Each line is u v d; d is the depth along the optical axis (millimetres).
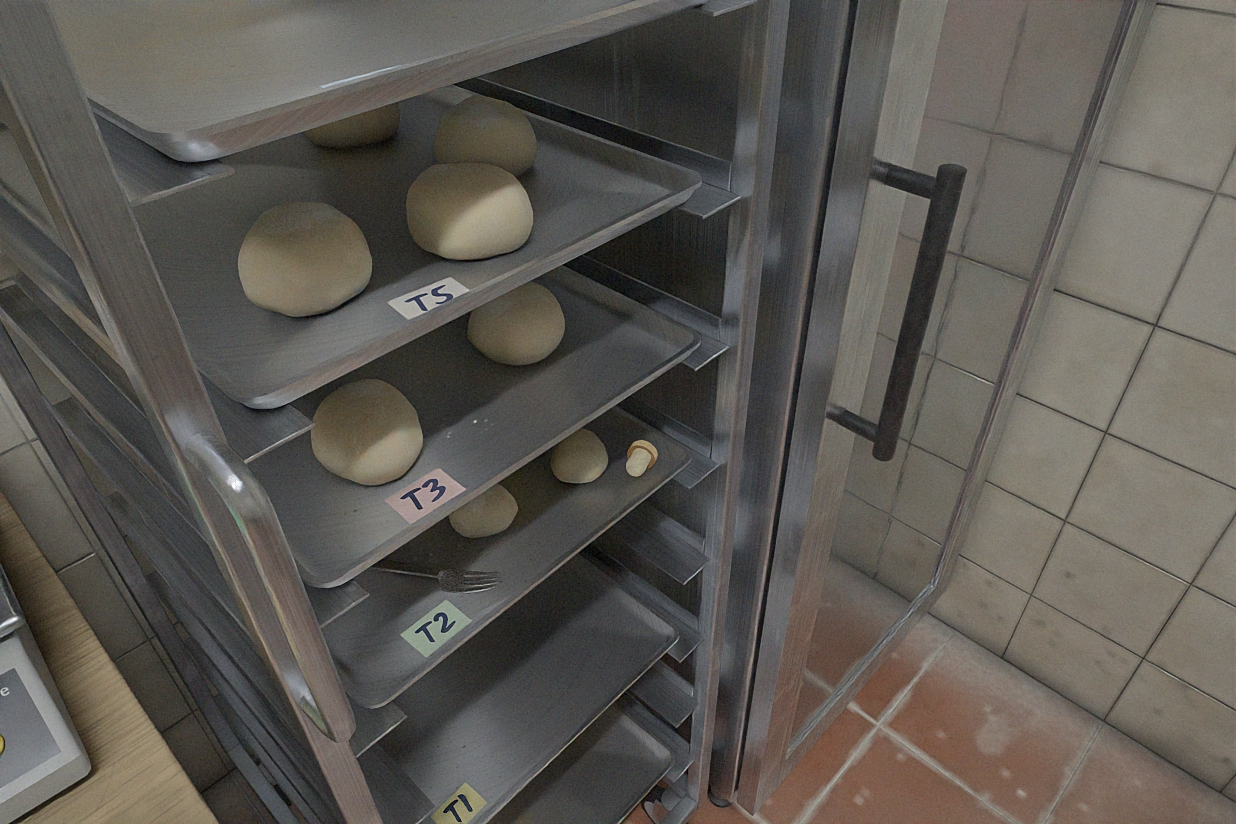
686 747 1270
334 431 625
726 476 890
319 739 581
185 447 410
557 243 632
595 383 746
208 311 564
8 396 997
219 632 912
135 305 364
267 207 685
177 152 375
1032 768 1532
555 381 749
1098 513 1405
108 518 1078
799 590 1016
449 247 592
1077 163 1083
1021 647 1660
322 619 556
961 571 1678
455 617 736
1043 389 1371
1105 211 1179
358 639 720
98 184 333
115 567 1121
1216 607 1336
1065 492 1430
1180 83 1049
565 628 1088
